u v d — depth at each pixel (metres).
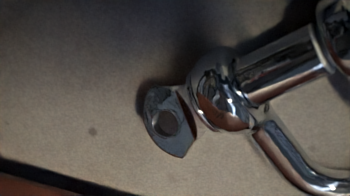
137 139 0.159
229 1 0.128
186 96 0.130
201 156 0.158
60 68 0.149
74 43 0.143
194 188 0.166
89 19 0.138
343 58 0.110
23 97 0.157
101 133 0.160
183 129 0.137
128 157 0.163
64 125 0.161
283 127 0.136
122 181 0.170
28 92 0.156
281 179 0.157
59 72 0.150
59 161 0.170
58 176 0.174
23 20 0.142
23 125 0.164
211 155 0.157
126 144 0.160
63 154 0.168
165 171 0.164
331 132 0.145
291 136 0.138
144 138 0.158
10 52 0.149
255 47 0.134
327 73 0.118
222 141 0.153
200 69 0.124
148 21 0.135
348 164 0.150
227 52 0.125
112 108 0.154
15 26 0.143
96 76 0.148
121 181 0.170
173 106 0.136
